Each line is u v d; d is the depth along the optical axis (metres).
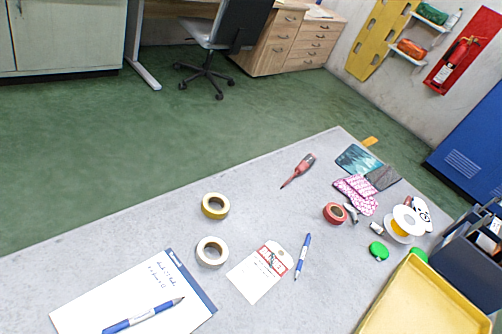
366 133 3.205
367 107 3.686
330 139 1.136
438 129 3.426
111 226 0.610
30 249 0.531
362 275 0.743
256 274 0.646
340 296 0.681
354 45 3.726
